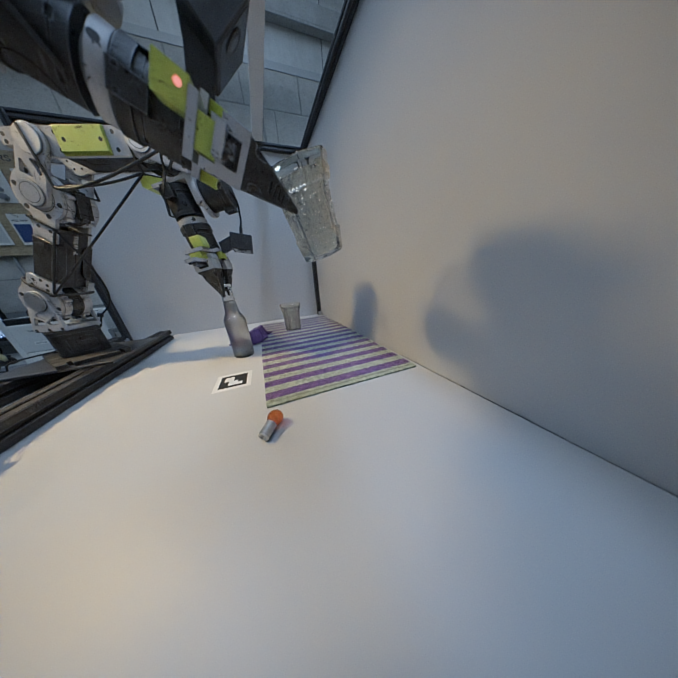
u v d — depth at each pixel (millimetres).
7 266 1125
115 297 731
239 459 219
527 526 144
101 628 114
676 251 135
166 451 237
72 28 121
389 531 148
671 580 114
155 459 227
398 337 452
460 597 115
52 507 183
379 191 409
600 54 146
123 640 109
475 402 279
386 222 409
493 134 215
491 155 220
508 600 113
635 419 165
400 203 362
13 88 940
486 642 101
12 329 906
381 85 346
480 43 209
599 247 164
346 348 516
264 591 123
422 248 336
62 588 131
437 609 112
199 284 814
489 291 251
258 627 110
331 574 128
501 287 238
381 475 189
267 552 141
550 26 164
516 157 201
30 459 240
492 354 264
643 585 114
